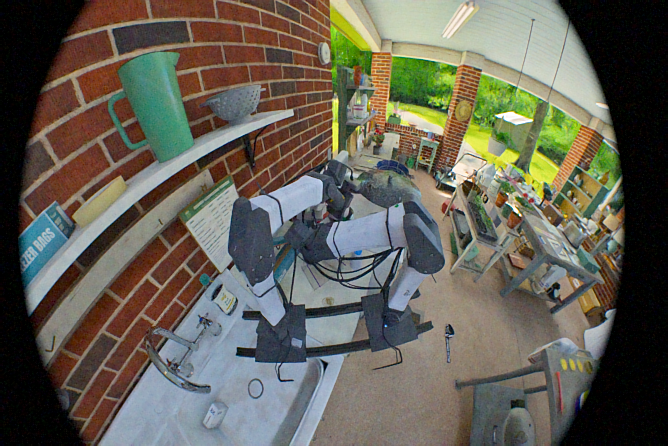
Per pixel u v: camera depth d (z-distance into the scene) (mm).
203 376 419
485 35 926
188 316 443
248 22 365
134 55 151
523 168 4544
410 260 279
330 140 1305
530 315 935
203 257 504
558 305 738
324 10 670
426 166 3481
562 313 727
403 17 1276
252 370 581
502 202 1115
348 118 1380
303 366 604
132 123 207
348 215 1001
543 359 257
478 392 596
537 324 833
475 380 654
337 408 881
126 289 252
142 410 226
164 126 207
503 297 1198
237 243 268
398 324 500
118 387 185
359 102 1767
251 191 669
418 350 1097
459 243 1630
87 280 148
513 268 1218
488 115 14939
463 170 3629
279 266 685
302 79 751
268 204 263
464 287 1412
